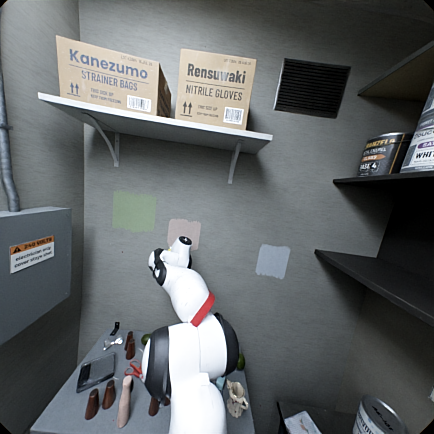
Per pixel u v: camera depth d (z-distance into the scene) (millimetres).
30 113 698
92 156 973
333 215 1053
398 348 951
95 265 1084
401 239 988
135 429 738
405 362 918
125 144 965
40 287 733
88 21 872
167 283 526
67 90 672
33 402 921
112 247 1066
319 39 898
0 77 585
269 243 1077
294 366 1233
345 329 1188
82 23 874
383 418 856
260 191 1021
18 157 674
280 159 992
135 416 773
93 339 1171
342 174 1012
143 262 1085
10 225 596
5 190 634
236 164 993
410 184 766
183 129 723
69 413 763
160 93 721
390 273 853
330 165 1002
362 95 942
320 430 923
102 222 1038
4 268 601
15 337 771
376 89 890
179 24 877
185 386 323
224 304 1145
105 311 1139
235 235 1065
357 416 922
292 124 961
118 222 1039
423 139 631
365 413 870
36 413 951
